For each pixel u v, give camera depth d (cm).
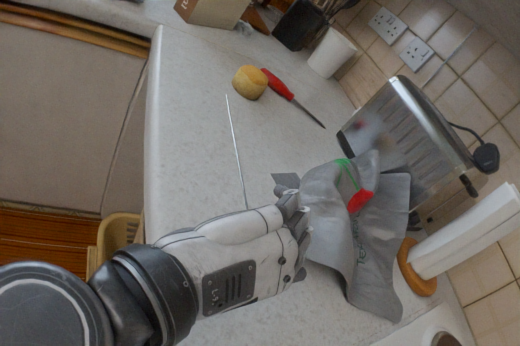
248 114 46.9
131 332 10.8
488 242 36.5
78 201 87.1
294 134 51.9
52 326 8.1
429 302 44.6
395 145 49.2
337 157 56.7
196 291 15.7
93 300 10.2
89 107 60.7
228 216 18.5
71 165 73.3
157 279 13.1
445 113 62.7
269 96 55.7
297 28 81.0
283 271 20.3
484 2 40.3
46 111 56.6
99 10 42.6
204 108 40.9
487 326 45.2
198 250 16.3
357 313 33.1
